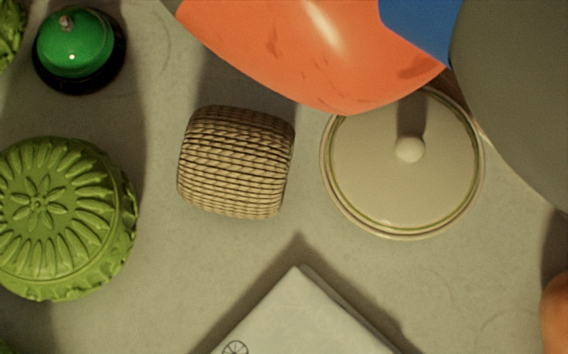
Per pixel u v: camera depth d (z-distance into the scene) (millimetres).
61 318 601
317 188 633
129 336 599
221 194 567
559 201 237
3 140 636
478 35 220
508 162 245
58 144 561
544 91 209
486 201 634
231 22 317
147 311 605
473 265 620
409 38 248
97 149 587
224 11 315
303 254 619
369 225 567
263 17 308
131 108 646
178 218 624
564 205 236
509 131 228
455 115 583
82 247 542
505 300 614
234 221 625
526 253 624
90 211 548
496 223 630
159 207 626
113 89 650
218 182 563
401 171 563
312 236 623
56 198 547
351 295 612
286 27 308
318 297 593
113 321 602
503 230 628
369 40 307
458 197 567
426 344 604
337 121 581
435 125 575
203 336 601
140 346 598
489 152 645
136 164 634
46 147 558
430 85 656
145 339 599
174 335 601
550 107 209
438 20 229
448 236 626
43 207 544
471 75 229
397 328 606
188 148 565
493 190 637
